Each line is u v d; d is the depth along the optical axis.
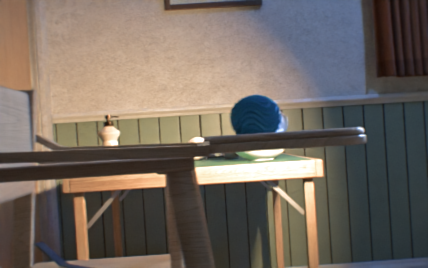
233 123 0.947
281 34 2.575
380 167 2.578
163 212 2.558
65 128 2.549
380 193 2.578
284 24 2.575
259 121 0.923
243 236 2.565
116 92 2.560
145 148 0.664
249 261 2.567
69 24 2.555
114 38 2.559
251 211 2.566
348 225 2.575
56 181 2.548
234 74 2.570
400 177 2.580
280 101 2.548
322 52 2.578
